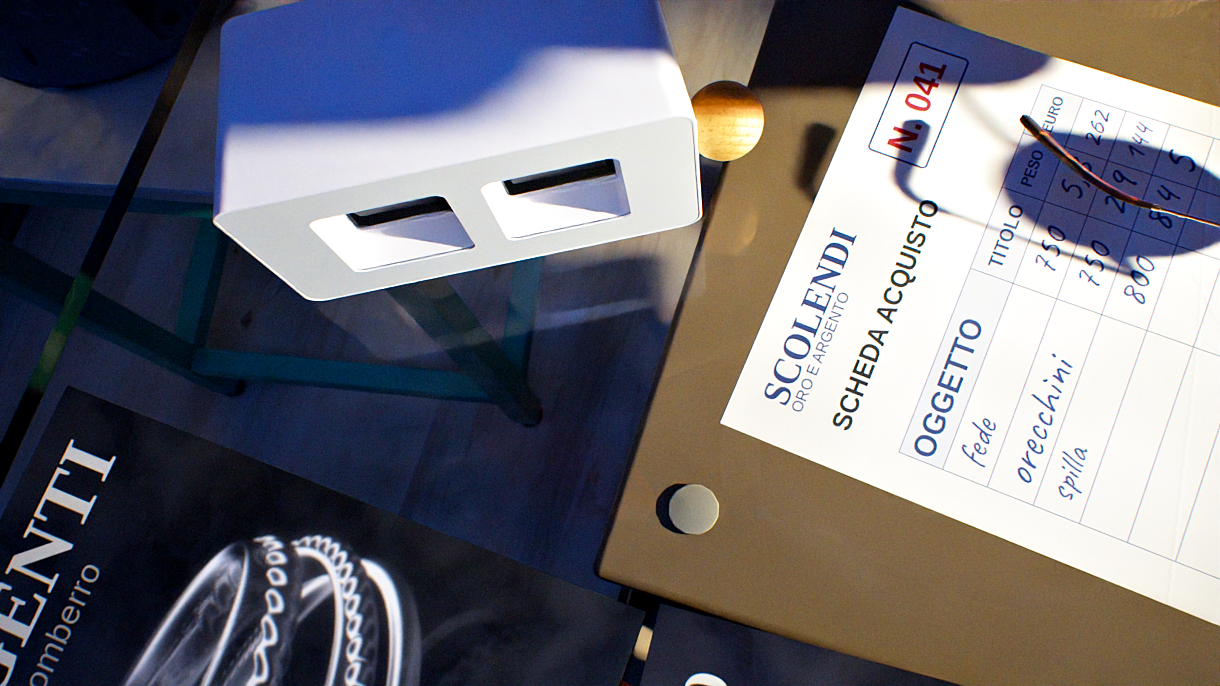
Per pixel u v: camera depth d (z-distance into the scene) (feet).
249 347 4.267
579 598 1.366
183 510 1.462
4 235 4.471
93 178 2.055
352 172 1.221
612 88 1.212
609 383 4.047
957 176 1.475
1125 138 1.462
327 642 1.391
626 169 1.300
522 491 3.978
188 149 2.046
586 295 4.151
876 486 1.380
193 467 1.477
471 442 4.052
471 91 1.236
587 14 1.251
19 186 2.107
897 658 1.378
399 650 1.377
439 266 1.492
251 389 4.218
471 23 1.269
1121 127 1.467
